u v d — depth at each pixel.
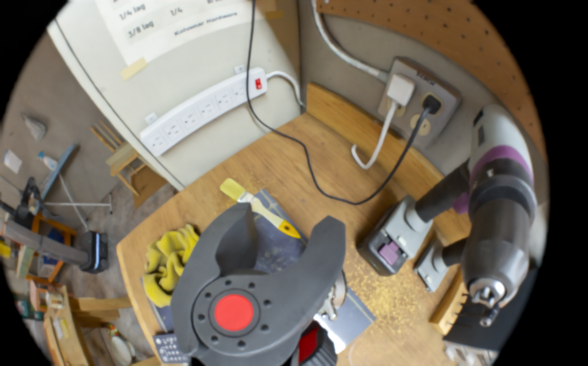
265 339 0.054
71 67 0.074
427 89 0.126
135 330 0.857
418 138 0.182
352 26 0.174
